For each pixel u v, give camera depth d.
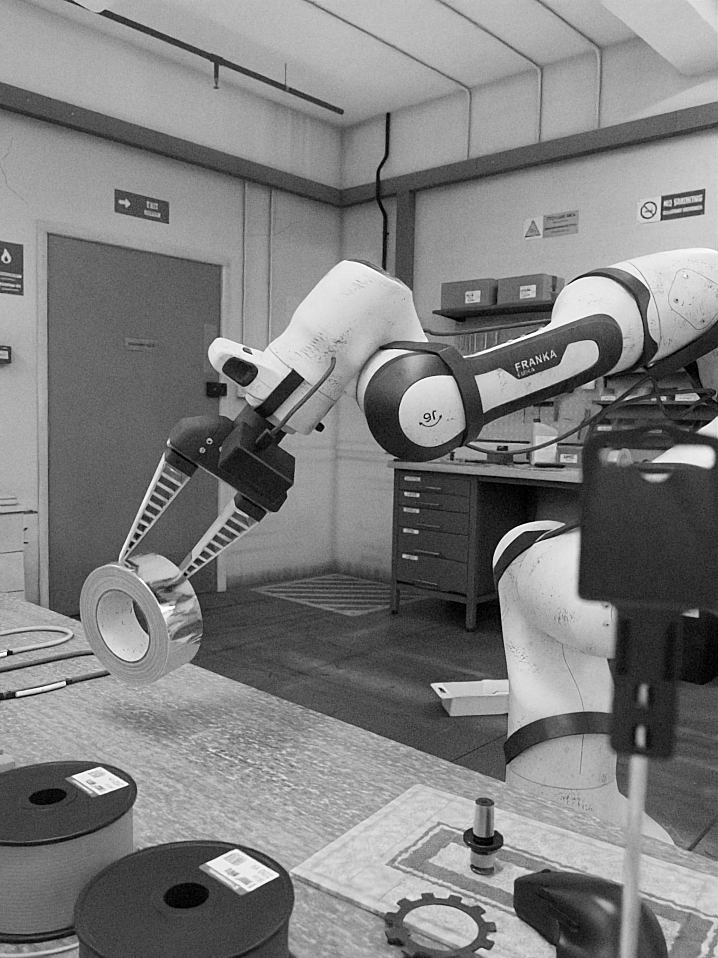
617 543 0.206
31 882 0.517
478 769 2.643
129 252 4.567
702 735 2.971
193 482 5.004
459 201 5.075
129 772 0.771
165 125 4.675
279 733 0.876
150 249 4.649
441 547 4.459
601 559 0.207
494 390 0.733
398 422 0.715
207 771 0.778
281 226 5.378
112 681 1.031
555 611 0.723
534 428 4.465
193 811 0.699
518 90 4.756
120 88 4.449
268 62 4.674
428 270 5.263
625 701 0.205
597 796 0.784
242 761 0.803
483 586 4.475
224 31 4.302
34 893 0.518
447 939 0.527
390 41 4.375
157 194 4.670
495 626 4.491
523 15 4.052
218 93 4.930
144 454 4.733
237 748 0.834
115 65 4.416
